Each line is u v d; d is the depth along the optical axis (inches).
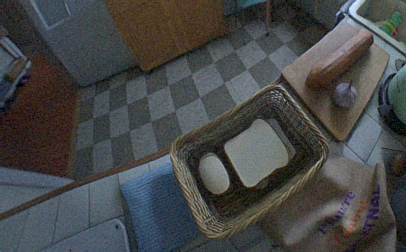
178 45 49.70
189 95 43.37
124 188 3.80
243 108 10.46
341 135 9.77
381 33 19.75
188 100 41.93
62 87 23.18
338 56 14.13
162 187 5.47
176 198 5.11
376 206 3.71
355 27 21.58
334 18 67.02
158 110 36.71
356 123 10.97
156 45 43.58
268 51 61.02
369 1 31.41
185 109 39.36
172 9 43.47
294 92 13.56
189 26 50.13
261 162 7.79
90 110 25.10
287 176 7.94
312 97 12.77
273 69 54.48
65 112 17.71
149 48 42.01
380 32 19.93
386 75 14.64
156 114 35.46
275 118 11.26
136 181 4.80
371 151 8.57
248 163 7.68
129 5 33.21
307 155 9.17
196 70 51.35
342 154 8.98
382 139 9.14
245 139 9.03
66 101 20.73
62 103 18.97
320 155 8.00
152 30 40.94
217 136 9.37
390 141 8.72
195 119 37.54
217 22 58.10
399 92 9.99
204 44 61.51
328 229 4.12
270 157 8.09
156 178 5.76
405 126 8.77
